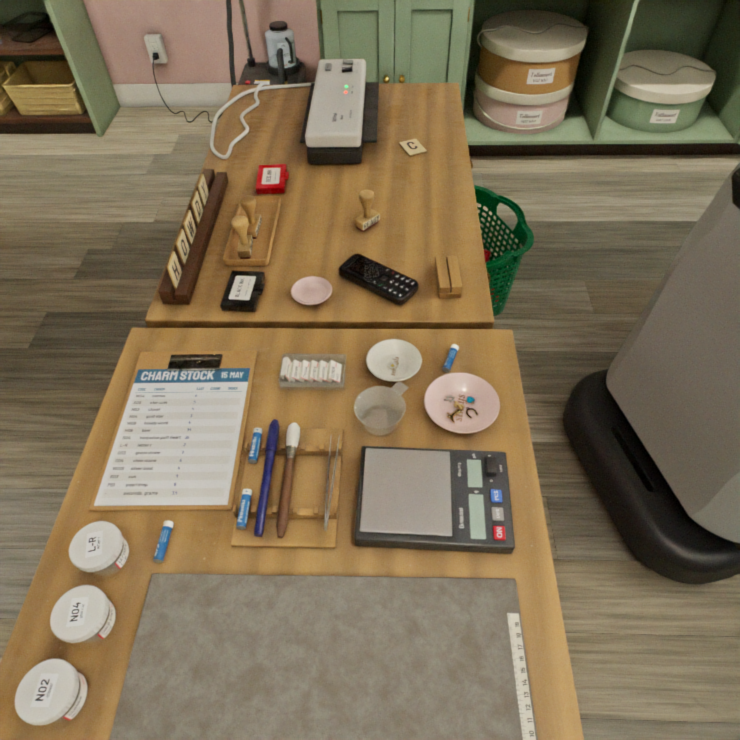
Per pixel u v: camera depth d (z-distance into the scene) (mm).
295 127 1185
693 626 1411
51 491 1687
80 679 529
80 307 2170
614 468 1518
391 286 856
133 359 799
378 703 523
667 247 2303
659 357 1403
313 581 594
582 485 1657
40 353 2029
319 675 539
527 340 2011
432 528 604
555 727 513
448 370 764
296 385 763
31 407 1881
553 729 512
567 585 1481
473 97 2897
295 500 653
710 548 1372
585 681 1342
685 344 1321
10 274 2299
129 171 2748
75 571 613
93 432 724
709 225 1218
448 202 1009
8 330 2104
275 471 677
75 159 2827
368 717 517
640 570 1500
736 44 2577
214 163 1107
